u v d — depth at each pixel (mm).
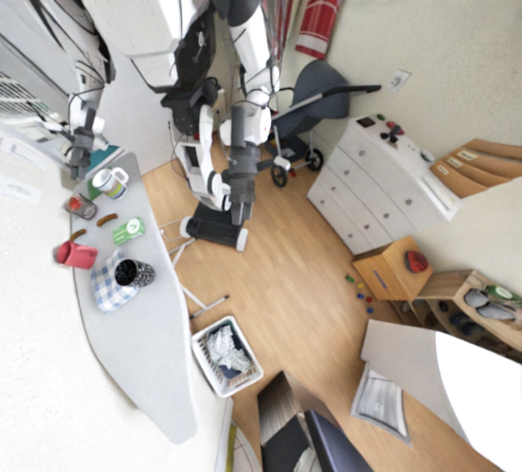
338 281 1225
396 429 709
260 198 1523
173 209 1492
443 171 552
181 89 377
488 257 617
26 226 313
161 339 348
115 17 218
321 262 1286
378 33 580
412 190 615
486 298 570
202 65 348
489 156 486
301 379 968
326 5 641
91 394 273
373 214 913
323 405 810
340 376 957
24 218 316
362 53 649
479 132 500
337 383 938
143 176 1667
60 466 225
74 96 354
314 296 1188
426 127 602
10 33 589
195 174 724
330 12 643
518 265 578
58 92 700
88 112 381
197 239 1374
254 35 256
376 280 1073
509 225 543
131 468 277
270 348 1059
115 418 286
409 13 520
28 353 233
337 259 1293
